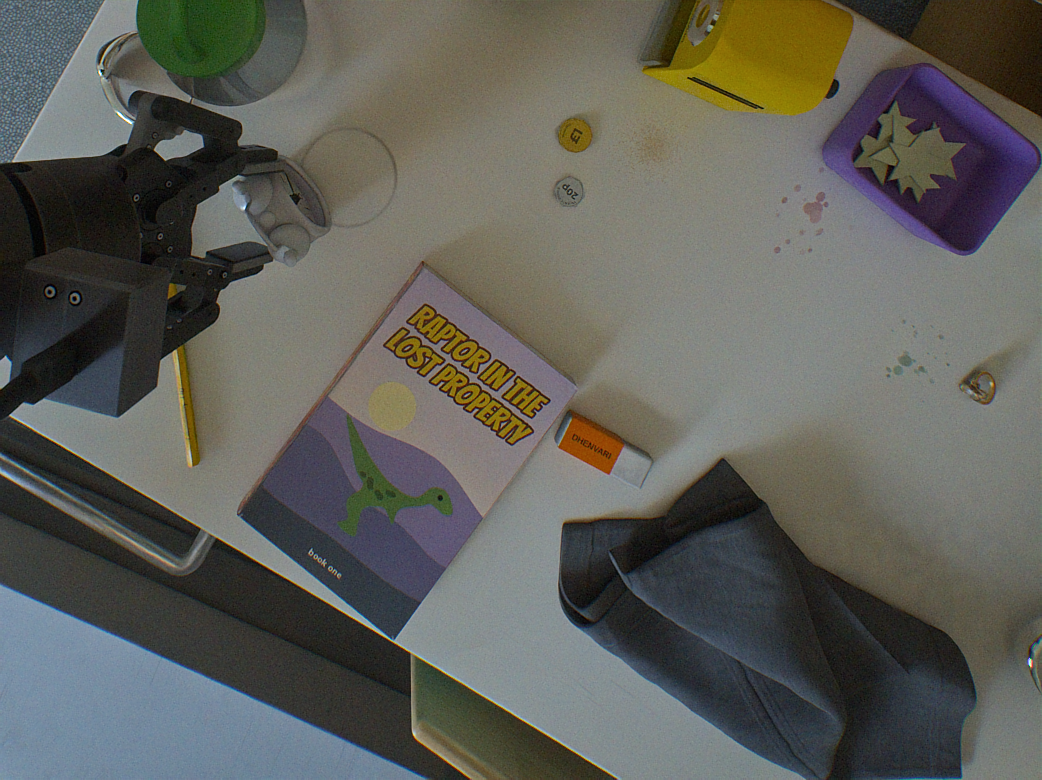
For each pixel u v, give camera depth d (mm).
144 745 861
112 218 301
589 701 477
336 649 964
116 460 480
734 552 451
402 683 963
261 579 966
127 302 225
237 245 431
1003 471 484
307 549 463
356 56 490
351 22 491
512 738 535
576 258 486
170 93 488
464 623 478
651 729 476
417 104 489
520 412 467
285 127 488
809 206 489
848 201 489
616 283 486
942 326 486
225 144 390
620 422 483
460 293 477
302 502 464
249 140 488
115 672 863
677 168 489
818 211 489
